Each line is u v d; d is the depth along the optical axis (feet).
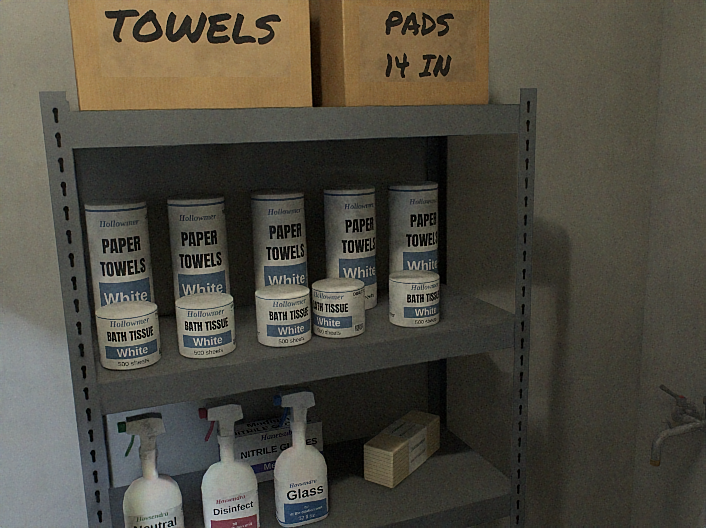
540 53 5.991
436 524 4.829
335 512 4.828
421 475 5.302
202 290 4.637
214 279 4.663
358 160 5.543
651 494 7.143
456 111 4.303
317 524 4.690
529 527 6.939
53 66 4.613
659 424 6.945
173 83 3.797
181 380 3.961
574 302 6.631
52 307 4.884
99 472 3.869
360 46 4.172
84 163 4.792
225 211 5.218
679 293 6.545
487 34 4.513
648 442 7.111
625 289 6.841
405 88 4.344
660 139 6.579
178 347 4.376
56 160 3.500
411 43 4.304
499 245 6.193
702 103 6.098
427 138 5.693
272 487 5.181
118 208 4.341
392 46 4.256
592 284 6.673
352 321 4.465
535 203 6.255
